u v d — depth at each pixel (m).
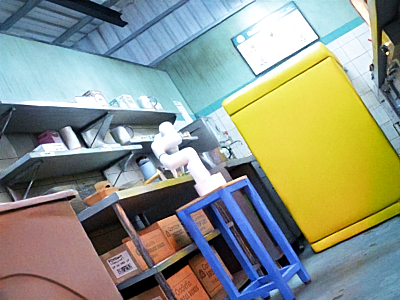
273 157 3.359
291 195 3.328
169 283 2.294
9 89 3.003
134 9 6.090
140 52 6.081
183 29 5.882
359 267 2.323
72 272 1.372
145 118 4.264
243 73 5.617
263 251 2.368
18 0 4.818
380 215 3.101
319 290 2.303
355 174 3.148
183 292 2.354
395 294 1.661
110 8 5.974
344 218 3.196
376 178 3.096
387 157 3.059
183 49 5.845
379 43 1.715
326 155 3.215
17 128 2.750
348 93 3.127
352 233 3.181
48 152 2.423
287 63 3.284
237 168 3.801
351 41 5.183
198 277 2.658
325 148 3.214
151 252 2.355
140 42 6.100
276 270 2.360
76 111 2.997
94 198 2.261
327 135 3.203
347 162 3.164
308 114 3.242
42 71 3.477
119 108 3.636
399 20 1.393
